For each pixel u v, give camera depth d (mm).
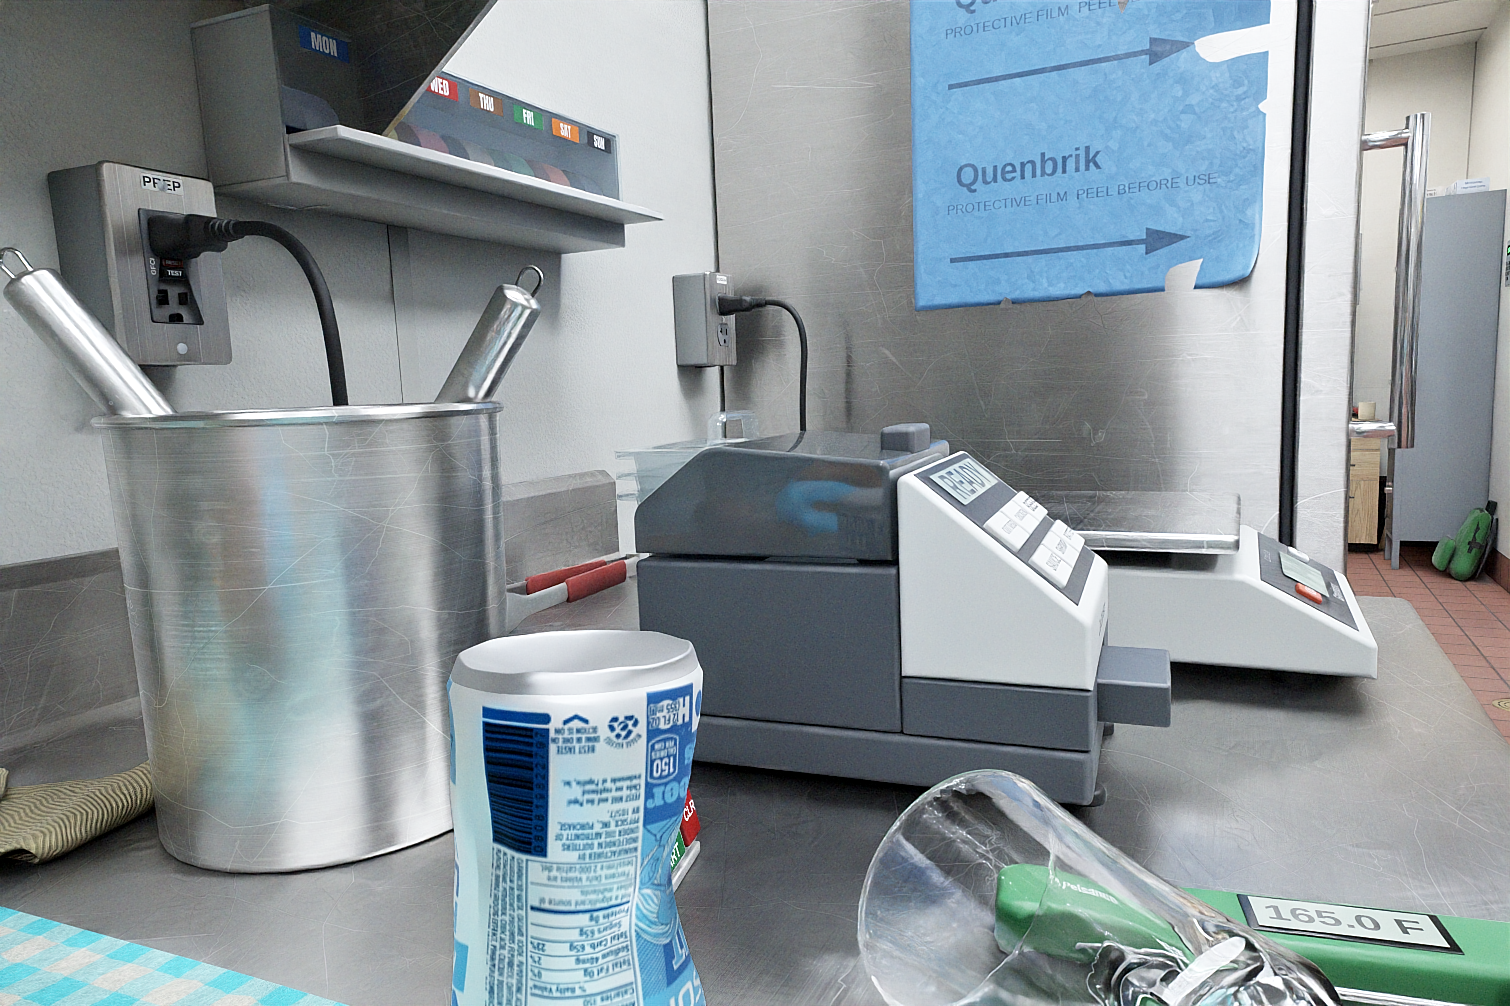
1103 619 499
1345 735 512
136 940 363
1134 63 1114
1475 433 5006
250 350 733
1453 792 443
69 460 625
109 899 394
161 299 622
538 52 1023
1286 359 1102
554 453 1054
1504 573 4702
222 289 655
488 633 453
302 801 402
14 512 599
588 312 1105
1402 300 1069
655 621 485
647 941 262
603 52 1125
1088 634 412
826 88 1265
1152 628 611
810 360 1319
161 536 391
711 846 413
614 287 1150
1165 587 605
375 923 365
